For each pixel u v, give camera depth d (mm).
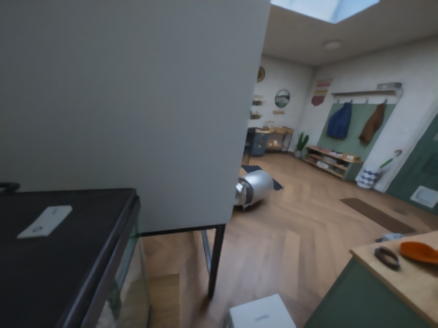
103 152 449
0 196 180
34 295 98
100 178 478
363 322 566
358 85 3140
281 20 2213
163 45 380
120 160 470
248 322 678
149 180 520
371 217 1977
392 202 2435
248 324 672
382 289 514
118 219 163
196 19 374
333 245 1492
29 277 107
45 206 172
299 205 2089
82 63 357
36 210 165
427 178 2261
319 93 3987
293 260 1296
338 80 3537
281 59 3792
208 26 385
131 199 201
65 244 132
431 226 1941
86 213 169
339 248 1465
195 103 454
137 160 482
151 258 1189
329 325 694
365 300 560
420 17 1854
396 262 557
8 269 110
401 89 2473
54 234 140
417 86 2358
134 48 369
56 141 409
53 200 183
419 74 2339
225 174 586
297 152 4300
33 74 345
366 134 2854
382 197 2564
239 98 479
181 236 1412
